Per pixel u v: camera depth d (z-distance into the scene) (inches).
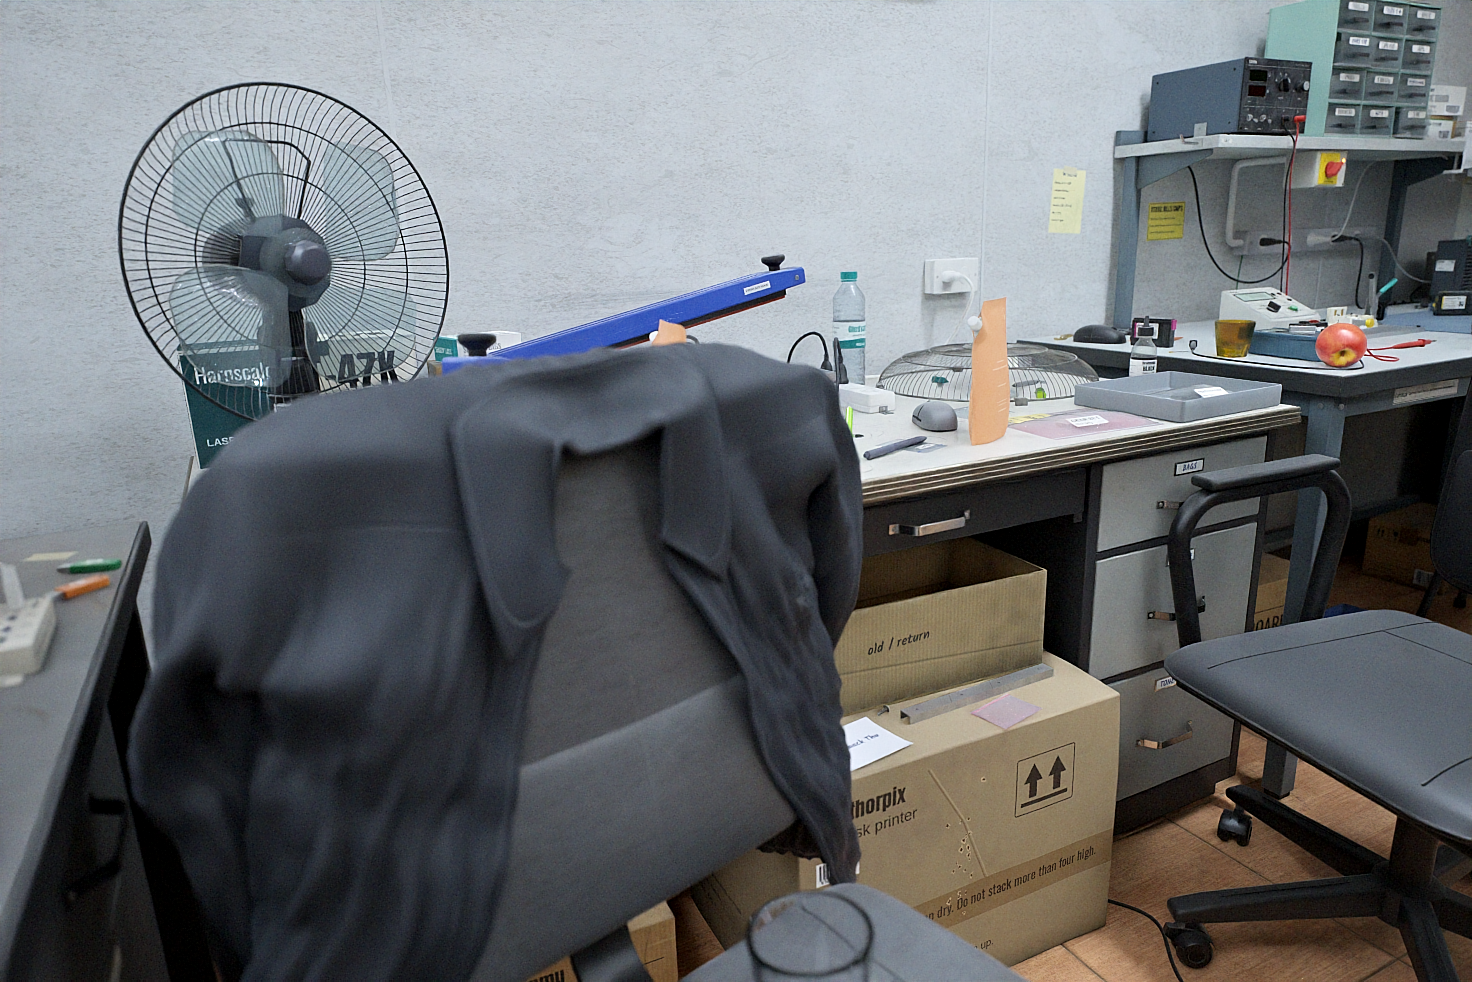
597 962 34.97
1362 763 43.94
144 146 40.70
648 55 66.06
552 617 28.41
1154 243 92.58
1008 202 83.29
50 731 24.45
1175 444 56.51
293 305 48.51
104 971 27.08
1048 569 59.51
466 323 64.42
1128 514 57.44
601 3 63.86
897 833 48.36
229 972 27.35
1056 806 53.44
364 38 57.94
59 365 54.54
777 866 47.89
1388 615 58.86
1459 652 52.75
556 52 63.23
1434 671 50.40
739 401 31.87
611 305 68.81
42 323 53.75
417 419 25.51
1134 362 69.61
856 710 52.19
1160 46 87.36
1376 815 67.90
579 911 29.23
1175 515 57.60
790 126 72.17
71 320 54.33
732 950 33.50
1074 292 89.19
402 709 24.45
